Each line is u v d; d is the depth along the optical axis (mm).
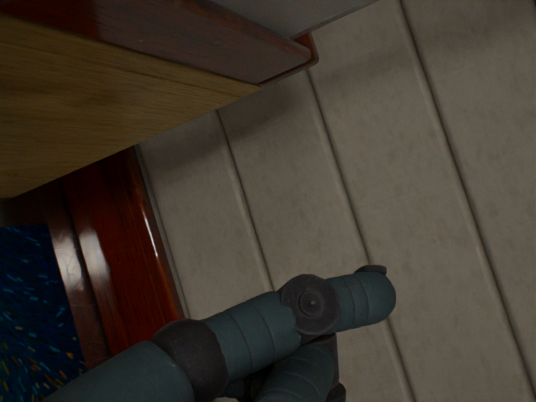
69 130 360
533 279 405
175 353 160
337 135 452
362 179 446
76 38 249
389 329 447
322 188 458
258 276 480
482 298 418
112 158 510
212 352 162
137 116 374
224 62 327
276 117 470
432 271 430
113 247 513
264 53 333
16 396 430
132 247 506
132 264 507
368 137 444
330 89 453
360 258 450
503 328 414
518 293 409
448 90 421
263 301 175
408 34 433
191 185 500
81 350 494
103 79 299
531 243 405
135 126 393
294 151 466
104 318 519
